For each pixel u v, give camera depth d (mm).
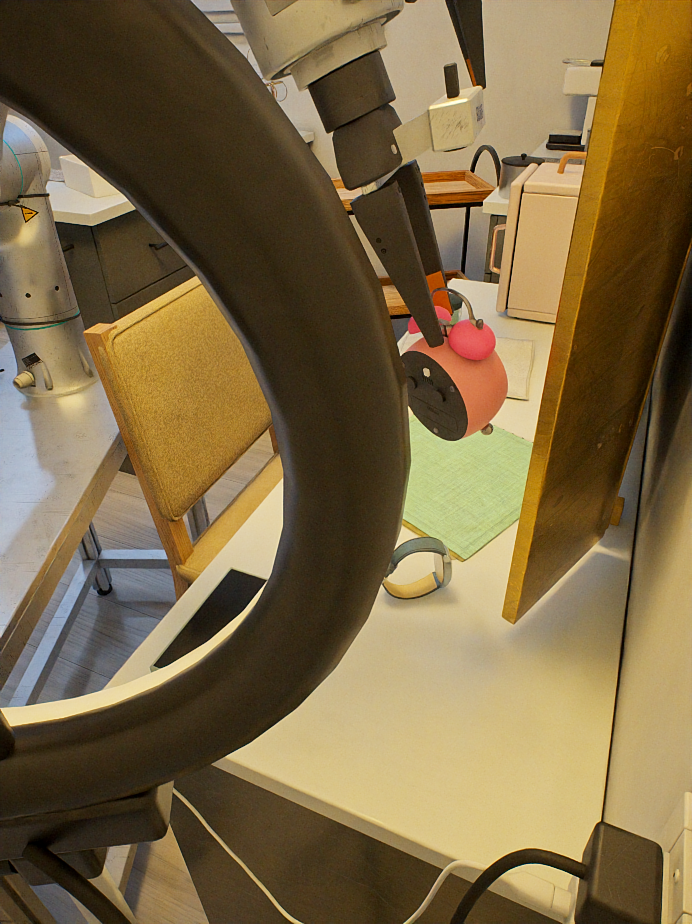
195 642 651
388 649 652
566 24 1990
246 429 1254
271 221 114
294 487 161
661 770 365
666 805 336
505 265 1248
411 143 414
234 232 113
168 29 99
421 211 474
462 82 2193
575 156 1171
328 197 123
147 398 994
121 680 627
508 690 611
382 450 149
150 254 1830
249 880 759
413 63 2221
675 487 567
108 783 216
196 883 865
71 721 227
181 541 1137
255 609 194
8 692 1490
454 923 361
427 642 658
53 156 3059
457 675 625
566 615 683
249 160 109
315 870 654
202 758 212
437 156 2358
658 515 632
